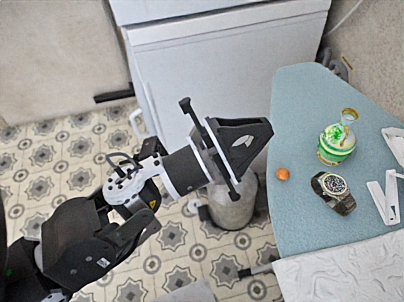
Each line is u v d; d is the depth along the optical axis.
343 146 0.522
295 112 0.647
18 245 0.369
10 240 1.437
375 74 0.826
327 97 0.666
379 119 0.628
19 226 1.473
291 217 0.522
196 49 0.882
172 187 0.382
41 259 0.366
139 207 0.374
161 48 0.855
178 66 0.913
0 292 0.293
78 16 1.405
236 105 1.108
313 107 0.652
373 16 0.788
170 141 1.183
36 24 1.390
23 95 1.667
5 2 1.294
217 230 1.422
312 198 0.539
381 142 0.597
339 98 0.663
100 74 1.674
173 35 0.830
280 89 0.685
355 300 0.447
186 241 1.400
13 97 1.663
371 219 0.515
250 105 1.126
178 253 1.372
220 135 0.370
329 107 0.651
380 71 0.805
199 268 1.334
